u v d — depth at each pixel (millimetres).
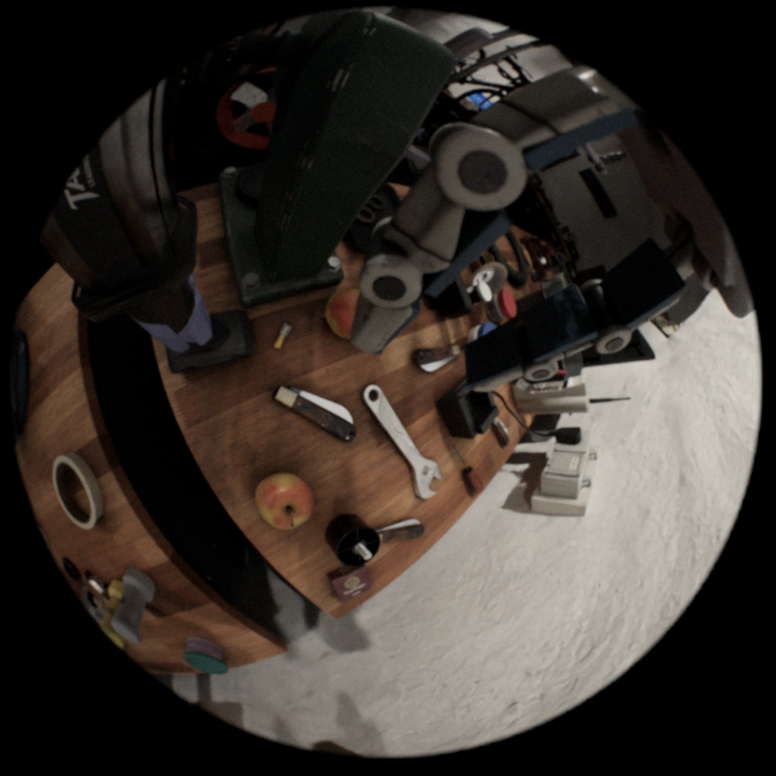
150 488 190
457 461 384
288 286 220
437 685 96
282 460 228
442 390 374
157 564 110
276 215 127
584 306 52
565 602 142
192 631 92
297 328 251
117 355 201
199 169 660
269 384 229
